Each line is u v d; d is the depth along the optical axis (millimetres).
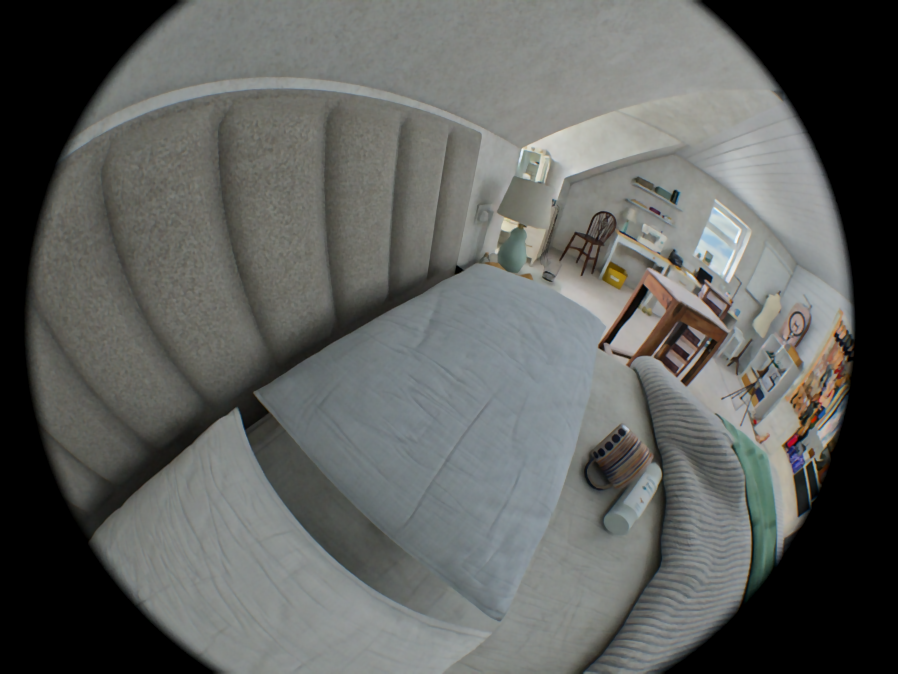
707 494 178
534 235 2404
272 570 95
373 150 321
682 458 259
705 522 125
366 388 266
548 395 285
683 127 810
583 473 327
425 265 647
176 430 196
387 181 389
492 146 742
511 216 835
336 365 296
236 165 171
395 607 115
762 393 960
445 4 120
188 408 221
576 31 161
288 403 267
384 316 390
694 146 1029
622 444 289
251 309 303
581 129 1746
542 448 237
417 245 568
